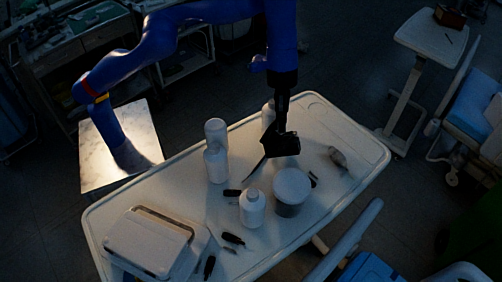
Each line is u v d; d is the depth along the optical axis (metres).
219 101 2.364
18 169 1.921
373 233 1.560
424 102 2.346
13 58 1.628
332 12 3.635
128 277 0.556
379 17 3.604
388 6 3.950
